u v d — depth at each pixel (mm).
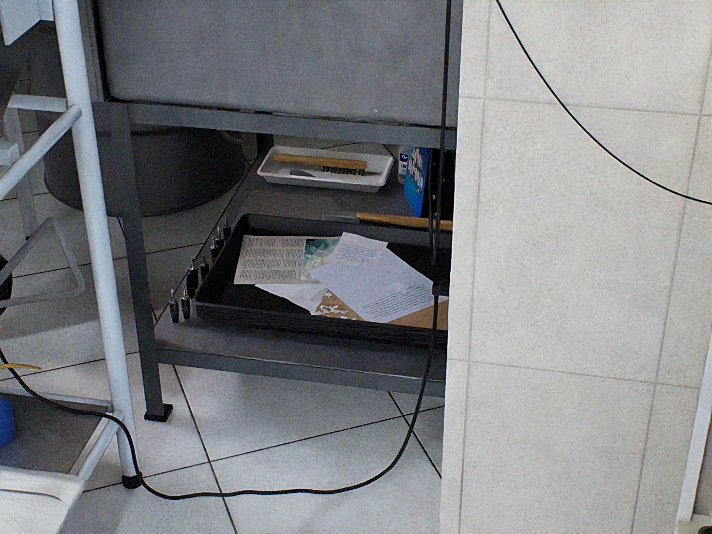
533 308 2031
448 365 2132
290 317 2544
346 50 2086
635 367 2053
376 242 2850
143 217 3437
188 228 3382
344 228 2869
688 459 2085
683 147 1821
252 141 3860
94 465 2229
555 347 2064
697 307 1965
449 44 2042
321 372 2494
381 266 2757
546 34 1770
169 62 2170
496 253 1988
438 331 2485
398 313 2584
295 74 2131
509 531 2315
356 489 2463
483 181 1921
